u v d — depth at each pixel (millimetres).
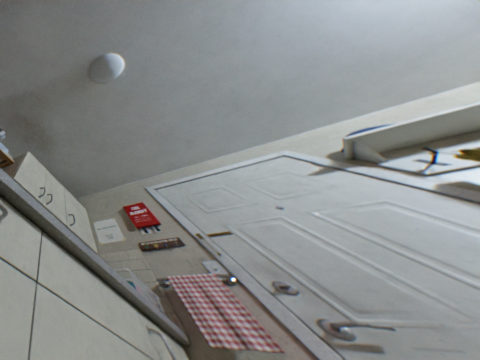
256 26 1049
